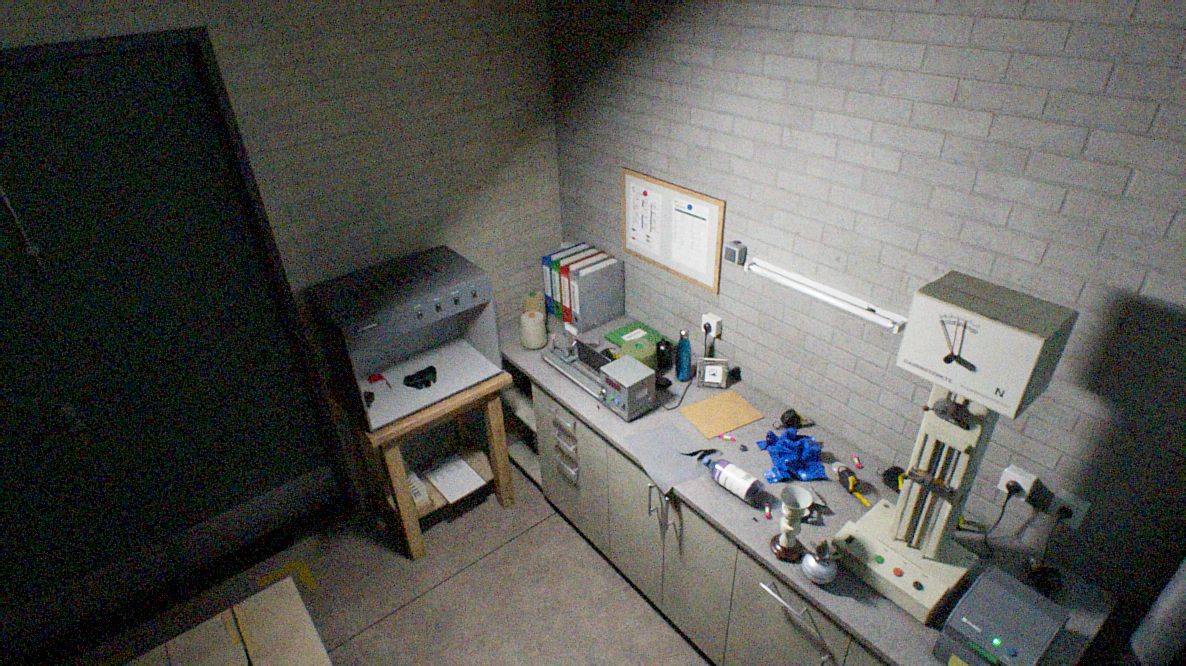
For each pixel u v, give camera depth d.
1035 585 1.941
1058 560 2.008
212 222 2.641
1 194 2.186
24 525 2.663
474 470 3.454
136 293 2.575
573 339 3.216
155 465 2.894
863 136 2.015
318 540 3.359
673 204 2.792
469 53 2.863
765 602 2.186
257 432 3.132
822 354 2.455
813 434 2.549
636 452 2.507
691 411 2.696
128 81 2.294
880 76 1.907
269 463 3.239
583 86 3.006
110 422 2.707
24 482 2.599
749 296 2.648
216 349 2.855
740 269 2.634
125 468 2.814
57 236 2.346
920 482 1.826
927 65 1.794
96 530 2.849
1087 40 1.501
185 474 2.995
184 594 3.116
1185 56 1.381
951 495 1.836
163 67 2.339
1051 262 1.726
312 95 2.538
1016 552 2.043
